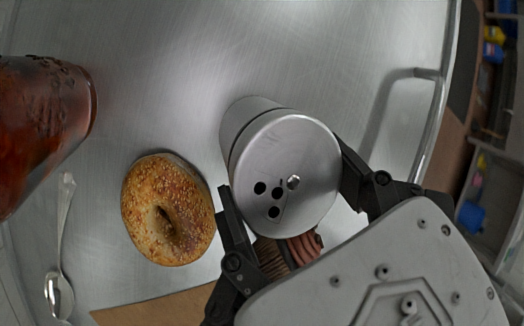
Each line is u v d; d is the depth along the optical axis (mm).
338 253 82
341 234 284
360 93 237
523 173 1348
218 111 202
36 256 172
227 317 91
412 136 278
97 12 142
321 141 124
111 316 224
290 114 116
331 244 284
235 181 117
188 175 190
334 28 209
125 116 178
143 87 177
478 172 1679
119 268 213
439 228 77
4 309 131
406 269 70
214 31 182
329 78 223
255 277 96
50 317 195
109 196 191
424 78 237
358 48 222
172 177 178
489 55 1491
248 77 201
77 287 201
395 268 72
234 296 97
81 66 151
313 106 226
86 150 173
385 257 76
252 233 246
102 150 178
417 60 249
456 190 1917
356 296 69
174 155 193
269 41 197
